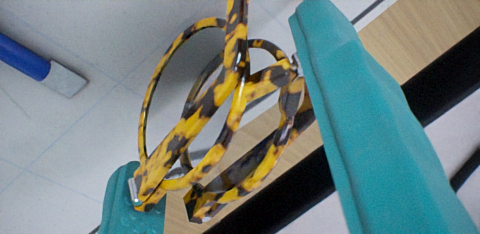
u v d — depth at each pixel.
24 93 0.177
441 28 0.207
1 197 0.206
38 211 0.217
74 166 0.205
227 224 0.345
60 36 0.167
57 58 0.172
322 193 0.310
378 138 0.093
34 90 0.177
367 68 0.109
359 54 0.113
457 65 0.290
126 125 0.198
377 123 0.095
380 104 0.098
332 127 0.105
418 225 0.075
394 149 0.088
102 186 0.217
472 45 0.290
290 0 0.180
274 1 0.179
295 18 0.146
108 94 0.187
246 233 0.332
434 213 0.075
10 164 0.196
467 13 0.205
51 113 0.186
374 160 0.090
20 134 0.188
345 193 0.091
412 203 0.078
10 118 0.183
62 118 0.188
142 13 0.169
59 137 0.194
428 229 0.074
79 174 0.209
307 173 0.322
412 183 0.081
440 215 0.075
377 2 0.190
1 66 0.168
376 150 0.091
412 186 0.080
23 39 0.164
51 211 0.219
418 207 0.077
